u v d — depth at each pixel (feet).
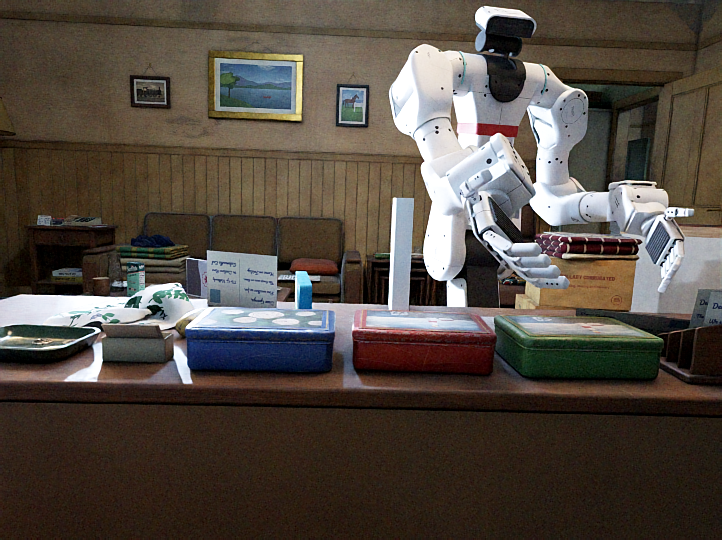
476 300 4.408
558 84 4.300
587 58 13.899
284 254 13.495
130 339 1.997
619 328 2.138
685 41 13.912
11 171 13.847
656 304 8.504
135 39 13.499
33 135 13.769
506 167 2.184
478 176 1.738
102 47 13.504
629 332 2.075
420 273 14.567
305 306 2.445
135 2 13.371
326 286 11.528
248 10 13.476
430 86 3.662
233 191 14.090
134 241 11.978
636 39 13.866
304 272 2.855
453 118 14.020
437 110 3.698
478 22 4.119
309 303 2.446
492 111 4.132
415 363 1.983
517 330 2.052
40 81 13.581
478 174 1.735
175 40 13.530
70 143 13.768
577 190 4.859
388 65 13.773
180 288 2.761
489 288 4.464
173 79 13.667
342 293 11.713
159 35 13.502
